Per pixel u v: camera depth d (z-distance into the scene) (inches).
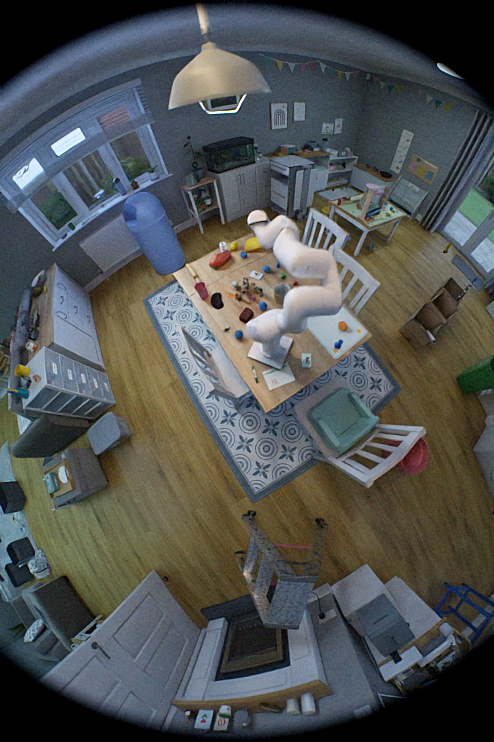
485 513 35.78
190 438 67.17
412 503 47.95
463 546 34.20
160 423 70.15
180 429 68.57
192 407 70.43
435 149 42.04
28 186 35.10
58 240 68.48
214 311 46.40
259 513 56.53
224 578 49.58
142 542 56.53
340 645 18.52
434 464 50.40
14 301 69.23
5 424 83.00
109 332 86.99
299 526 53.25
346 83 36.83
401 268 77.19
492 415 46.17
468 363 58.05
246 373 40.82
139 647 21.38
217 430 66.82
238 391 51.70
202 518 58.02
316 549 36.33
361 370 65.93
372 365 65.80
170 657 23.36
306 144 78.42
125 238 84.87
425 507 46.04
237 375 53.01
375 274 77.65
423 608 19.75
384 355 66.19
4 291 60.97
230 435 65.76
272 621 23.03
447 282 64.51
